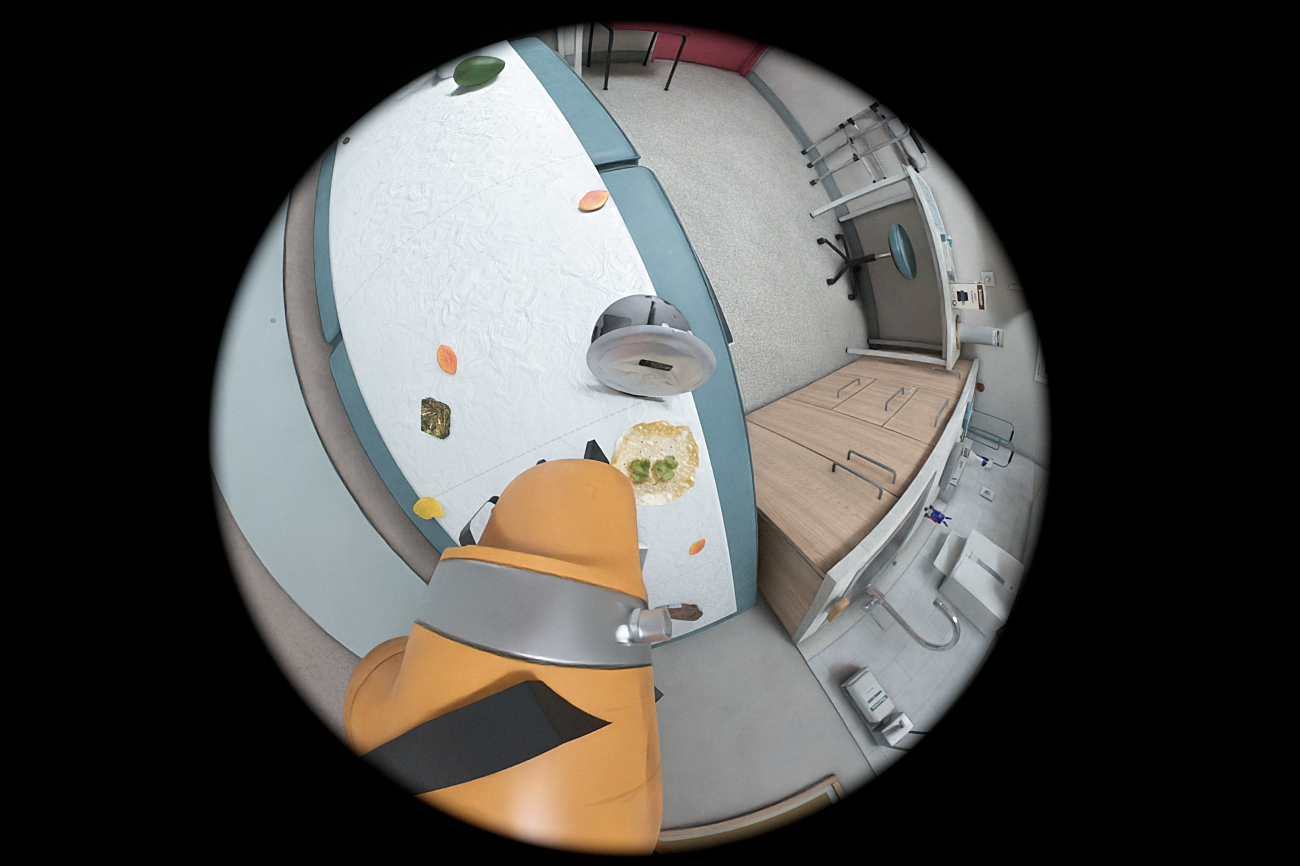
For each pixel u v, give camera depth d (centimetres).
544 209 18.6
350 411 21.0
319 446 15.5
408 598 22.3
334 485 17.1
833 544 32.3
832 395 80.7
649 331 15.9
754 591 54.5
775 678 36.8
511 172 15.0
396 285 17.3
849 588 29.2
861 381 78.3
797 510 44.5
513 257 20.4
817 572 31.0
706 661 52.1
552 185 17.2
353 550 16.7
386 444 24.5
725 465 35.1
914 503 26.3
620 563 5.9
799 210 72.3
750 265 84.7
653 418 30.4
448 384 24.2
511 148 12.9
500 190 16.0
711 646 56.6
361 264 13.5
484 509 31.1
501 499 8.3
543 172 16.0
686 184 65.8
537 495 7.4
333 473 17.4
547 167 15.7
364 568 17.2
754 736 22.5
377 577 18.7
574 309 24.2
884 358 86.1
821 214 72.8
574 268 22.4
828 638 38.0
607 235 21.3
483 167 13.4
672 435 31.0
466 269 19.6
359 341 18.1
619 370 21.9
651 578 42.1
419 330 20.8
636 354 18.8
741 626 58.9
